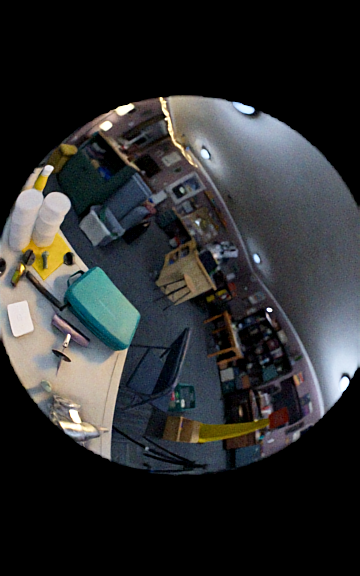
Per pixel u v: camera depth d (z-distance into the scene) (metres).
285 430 0.793
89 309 0.244
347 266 0.533
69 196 0.888
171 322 2.161
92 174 0.805
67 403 0.086
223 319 4.777
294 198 0.959
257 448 0.659
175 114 1.024
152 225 3.555
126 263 1.758
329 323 1.059
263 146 0.684
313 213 0.785
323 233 0.779
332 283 0.890
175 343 0.718
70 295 0.214
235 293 5.387
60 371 0.141
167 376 0.442
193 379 1.826
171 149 2.851
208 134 1.287
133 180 1.207
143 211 1.525
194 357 2.250
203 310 3.829
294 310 2.495
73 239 0.987
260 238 2.928
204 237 4.787
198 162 3.178
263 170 1.112
